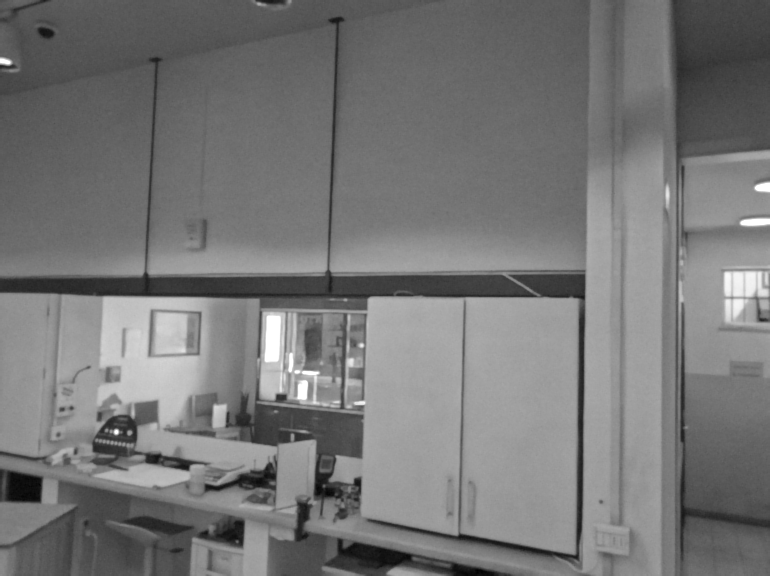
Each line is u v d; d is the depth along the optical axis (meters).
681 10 3.102
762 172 4.084
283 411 8.058
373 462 2.632
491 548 2.373
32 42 3.708
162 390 7.642
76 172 4.197
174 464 3.582
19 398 3.658
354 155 3.238
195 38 3.576
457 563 2.465
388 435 2.608
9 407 3.692
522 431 2.364
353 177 3.232
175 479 3.220
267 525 2.749
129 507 3.795
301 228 3.355
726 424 6.293
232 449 3.490
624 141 2.200
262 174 3.497
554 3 2.823
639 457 2.110
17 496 3.622
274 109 3.490
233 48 3.654
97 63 3.978
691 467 6.405
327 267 3.222
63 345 3.714
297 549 2.948
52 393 3.652
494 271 2.855
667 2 2.364
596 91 2.255
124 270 3.933
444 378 2.507
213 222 3.634
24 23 3.471
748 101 3.619
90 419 3.881
